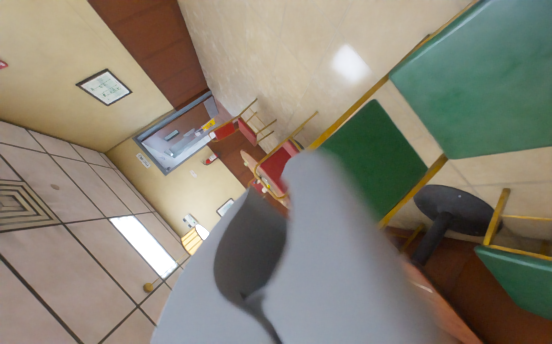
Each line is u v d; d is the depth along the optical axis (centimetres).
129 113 350.3
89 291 164.4
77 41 217.0
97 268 186.5
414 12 81.6
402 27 88.4
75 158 289.8
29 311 124.2
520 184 95.0
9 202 163.3
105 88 281.0
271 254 9.0
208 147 432.2
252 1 150.7
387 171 64.3
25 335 115.1
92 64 245.7
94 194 264.7
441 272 144.4
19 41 185.8
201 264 6.4
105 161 362.5
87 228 211.9
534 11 35.3
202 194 411.8
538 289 76.0
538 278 72.6
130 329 169.7
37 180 203.9
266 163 163.2
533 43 37.7
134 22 241.9
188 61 352.5
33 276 139.7
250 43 192.8
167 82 356.1
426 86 57.4
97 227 225.0
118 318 167.9
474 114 53.0
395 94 112.8
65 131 290.3
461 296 123.4
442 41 47.8
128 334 165.1
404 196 66.8
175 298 5.8
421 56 53.2
